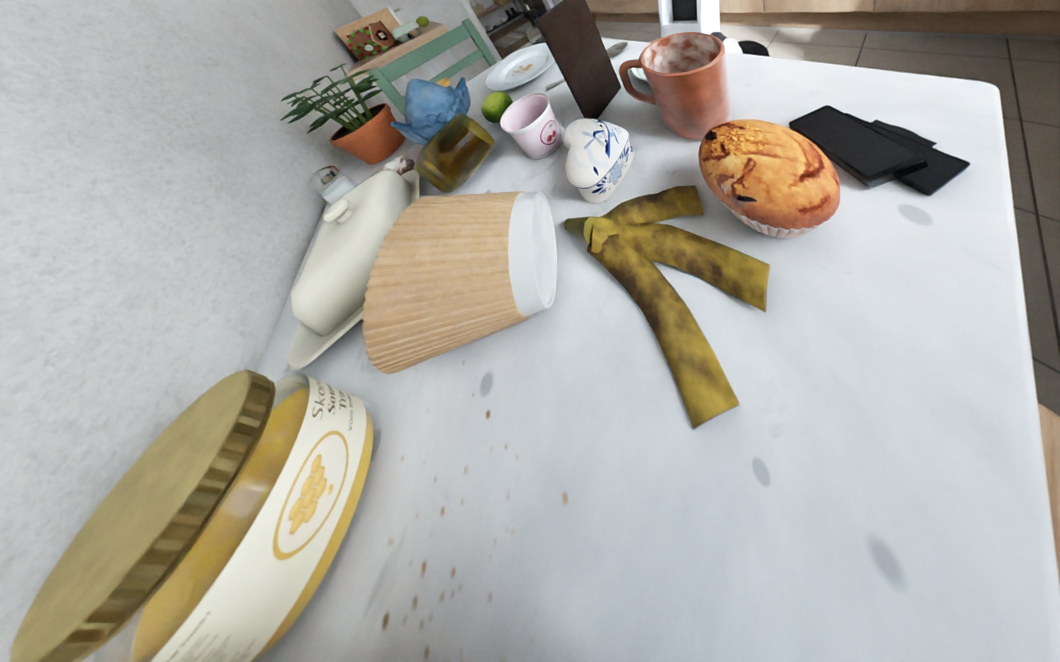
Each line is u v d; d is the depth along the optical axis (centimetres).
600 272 19.1
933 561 8.4
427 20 135.4
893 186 16.8
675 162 24.4
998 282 12.3
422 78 103.8
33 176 19.5
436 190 34.7
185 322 21.5
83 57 26.9
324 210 41.5
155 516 10.0
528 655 9.5
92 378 16.5
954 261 13.3
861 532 9.1
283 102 51.5
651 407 13.1
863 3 109.7
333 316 22.5
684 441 11.9
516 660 9.5
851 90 23.7
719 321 14.7
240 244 28.8
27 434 14.0
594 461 12.4
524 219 17.7
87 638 8.5
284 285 30.1
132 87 29.2
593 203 24.1
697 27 54.3
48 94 22.9
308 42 81.6
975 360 10.9
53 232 18.7
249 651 10.6
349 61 106.8
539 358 16.3
